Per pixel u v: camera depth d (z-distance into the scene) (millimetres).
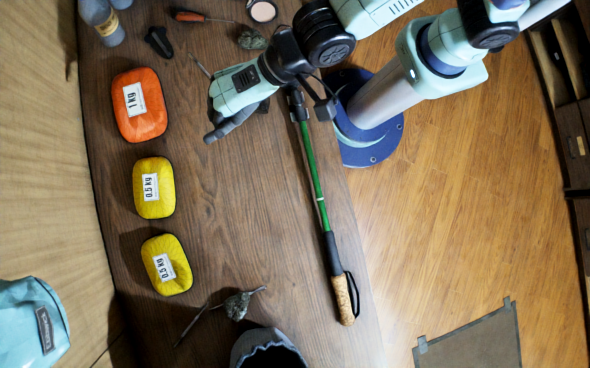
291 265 757
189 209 729
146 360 674
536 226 1763
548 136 1846
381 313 1541
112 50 727
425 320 1579
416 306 1577
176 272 666
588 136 1570
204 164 744
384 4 388
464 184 1688
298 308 750
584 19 1418
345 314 739
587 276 1716
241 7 795
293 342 740
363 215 1570
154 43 740
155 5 756
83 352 472
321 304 761
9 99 425
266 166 769
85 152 693
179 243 696
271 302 741
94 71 715
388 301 1553
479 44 654
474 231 1675
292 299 750
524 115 1819
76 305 499
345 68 1626
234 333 718
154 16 753
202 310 707
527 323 1698
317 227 777
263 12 796
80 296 522
